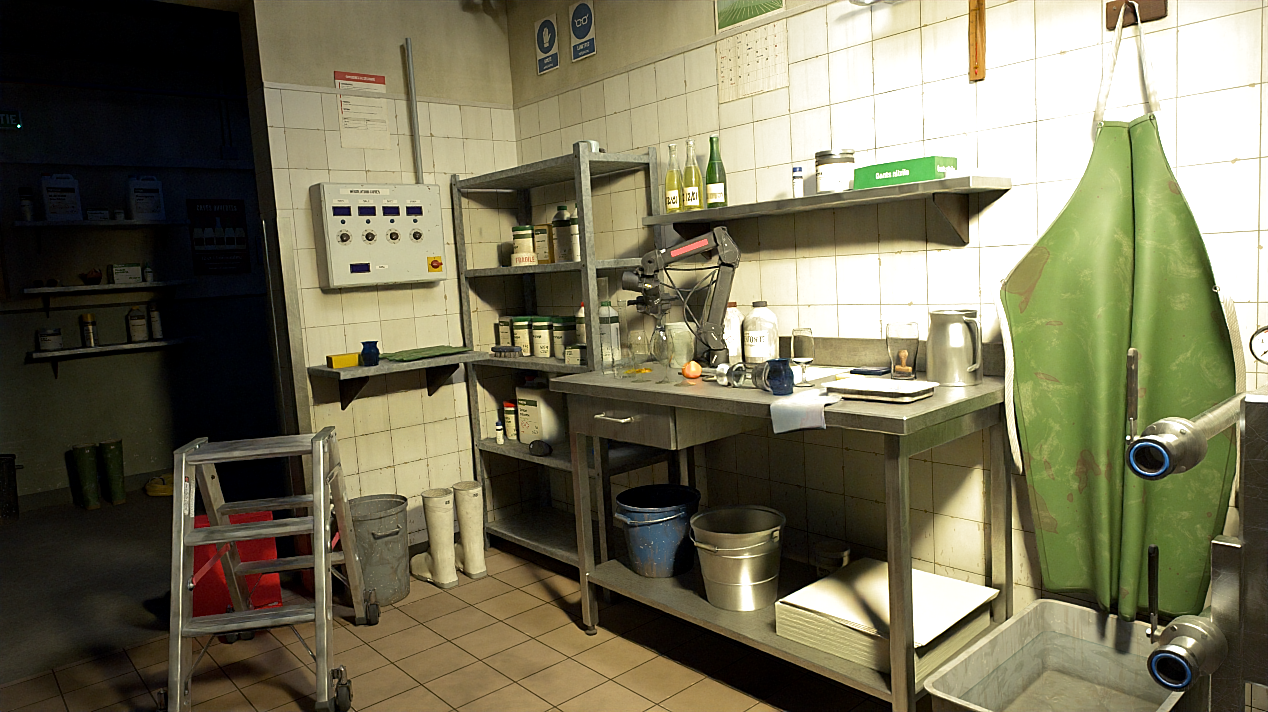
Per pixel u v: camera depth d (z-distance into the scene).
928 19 2.238
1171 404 1.877
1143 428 1.852
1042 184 2.065
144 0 4.928
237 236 5.609
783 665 2.486
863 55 2.398
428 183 3.509
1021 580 2.224
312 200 3.166
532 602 3.078
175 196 5.360
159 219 5.136
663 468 3.274
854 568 2.361
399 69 3.409
